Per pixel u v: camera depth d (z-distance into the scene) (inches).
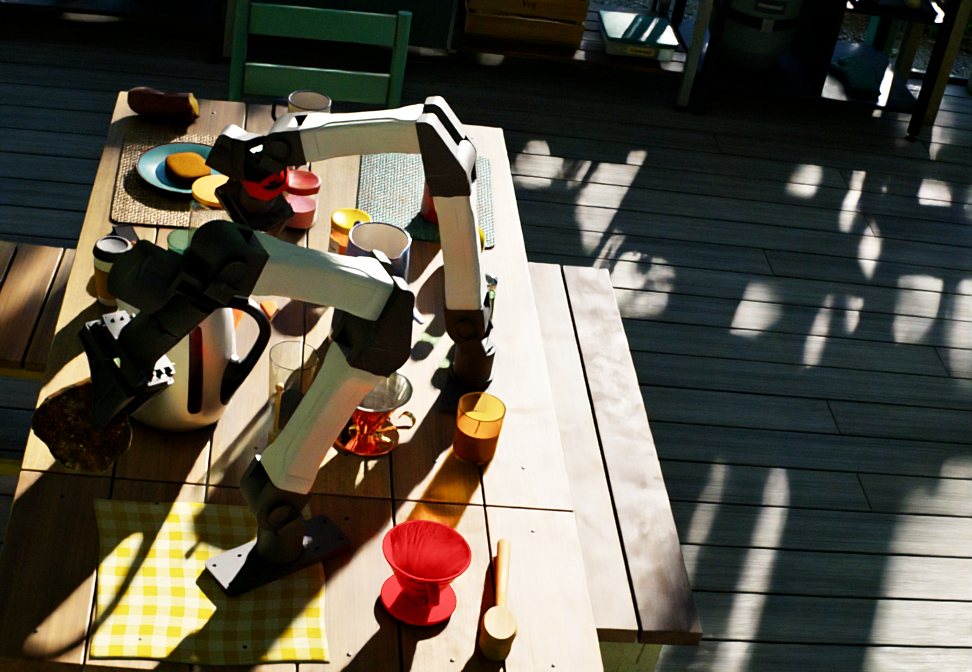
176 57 195.01
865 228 186.34
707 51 200.59
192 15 192.10
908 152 206.97
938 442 151.68
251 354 86.59
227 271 67.14
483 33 200.31
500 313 104.11
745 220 182.81
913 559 135.61
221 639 75.74
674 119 202.79
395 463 89.36
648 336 158.68
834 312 168.68
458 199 88.96
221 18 206.89
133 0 193.37
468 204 89.23
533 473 90.64
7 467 115.84
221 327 85.78
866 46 224.15
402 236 95.75
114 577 77.95
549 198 179.39
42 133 173.52
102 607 76.07
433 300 104.10
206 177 103.14
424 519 85.75
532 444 92.90
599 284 131.11
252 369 87.57
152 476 84.90
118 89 185.25
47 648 73.19
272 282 69.07
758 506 138.88
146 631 75.28
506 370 98.78
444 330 101.37
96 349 68.74
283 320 99.36
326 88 136.05
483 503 88.33
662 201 183.30
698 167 192.31
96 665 72.93
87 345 69.21
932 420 154.34
